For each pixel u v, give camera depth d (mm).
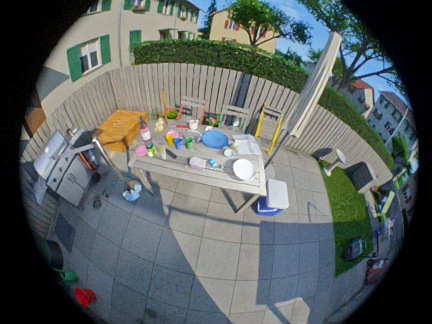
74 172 933
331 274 1018
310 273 1109
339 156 2065
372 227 1547
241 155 1267
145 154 1081
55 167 574
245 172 1130
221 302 885
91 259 747
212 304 857
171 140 1149
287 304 820
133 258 1019
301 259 1273
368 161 2150
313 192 2052
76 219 963
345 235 1438
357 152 2110
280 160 2399
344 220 1712
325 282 943
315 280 1013
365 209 1914
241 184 1067
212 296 930
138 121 2141
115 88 1954
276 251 1359
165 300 787
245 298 935
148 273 961
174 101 2220
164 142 1206
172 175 1008
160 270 1027
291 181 2124
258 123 2338
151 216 1407
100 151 822
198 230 1428
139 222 1318
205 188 1793
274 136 2221
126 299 613
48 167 454
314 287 931
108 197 1376
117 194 1446
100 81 1487
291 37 5028
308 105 1013
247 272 1166
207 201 1682
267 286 1042
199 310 779
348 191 2218
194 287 978
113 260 898
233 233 1469
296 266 1209
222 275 1121
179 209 1545
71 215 947
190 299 865
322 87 832
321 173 2428
